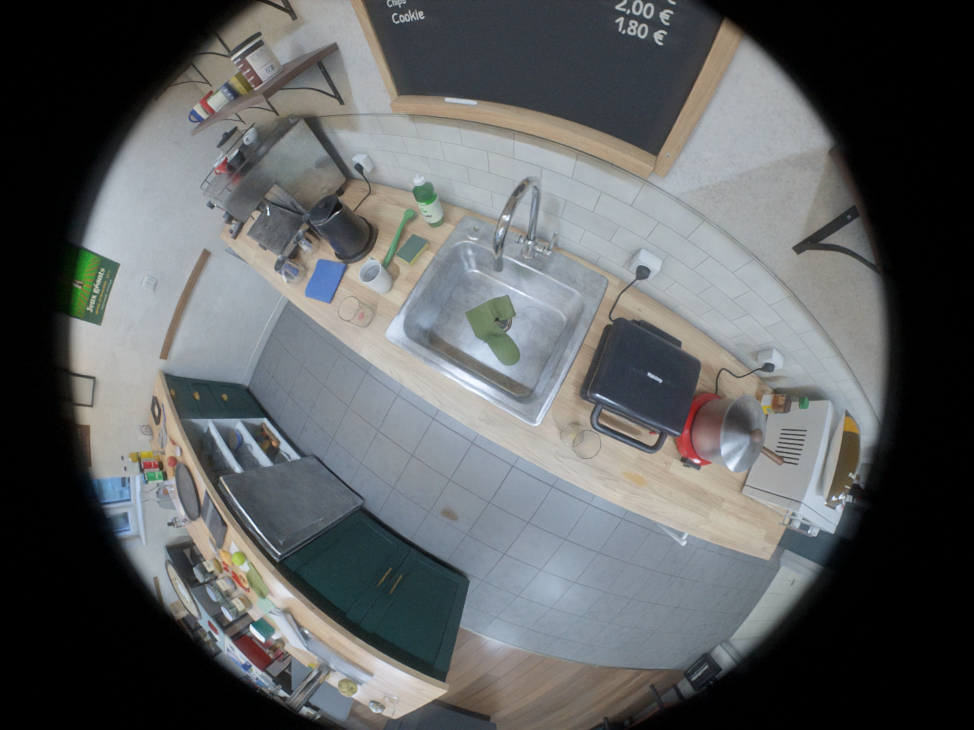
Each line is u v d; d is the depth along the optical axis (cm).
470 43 24.4
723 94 13.8
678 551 115.5
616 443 61.0
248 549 59.4
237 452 127.5
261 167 51.4
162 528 85.1
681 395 50.4
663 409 50.4
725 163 22.7
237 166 48.7
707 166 25.7
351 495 143.3
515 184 58.8
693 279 50.0
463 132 48.5
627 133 29.4
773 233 24.6
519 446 64.1
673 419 49.5
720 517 49.6
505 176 57.6
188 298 100.5
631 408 51.6
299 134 55.4
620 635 102.0
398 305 76.0
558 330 86.2
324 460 159.1
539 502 139.5
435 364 70.6
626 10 10.5
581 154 40.0
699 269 45.9
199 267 100.7
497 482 145.2
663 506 54.7
